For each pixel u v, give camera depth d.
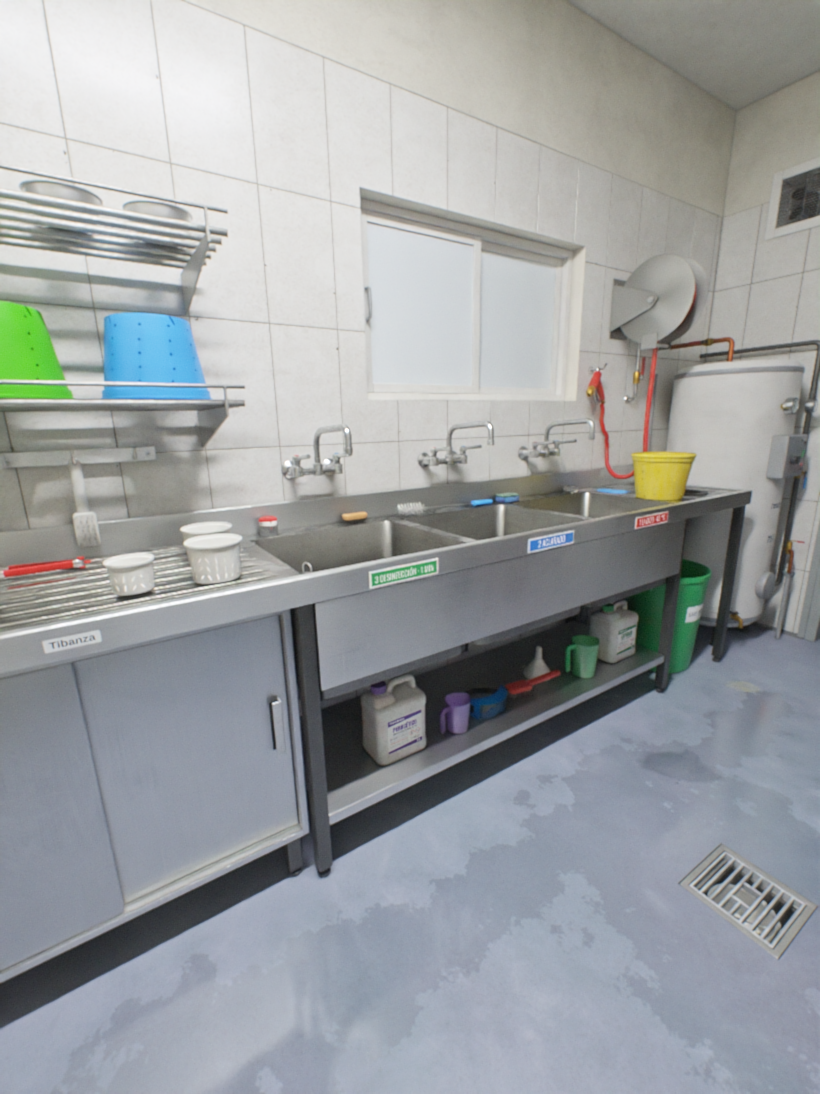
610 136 2.234
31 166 1.215
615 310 2.448
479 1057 0.994
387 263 1.862
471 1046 1.011
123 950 1.213
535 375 2.431
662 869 1.397
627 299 2.387
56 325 1.302
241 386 1.223
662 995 1.093
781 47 2.237
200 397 1.251
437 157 1.796
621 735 1.991
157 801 1.142
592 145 2.187
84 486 1.344
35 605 1.042
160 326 1.175
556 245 2.269
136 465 1.468
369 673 1.318
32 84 1.188
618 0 1.965
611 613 2.152
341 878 1.392
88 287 1.323
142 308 1.398
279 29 1.444
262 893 1.353
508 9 1.832
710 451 2.518
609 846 1.476
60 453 1.336
